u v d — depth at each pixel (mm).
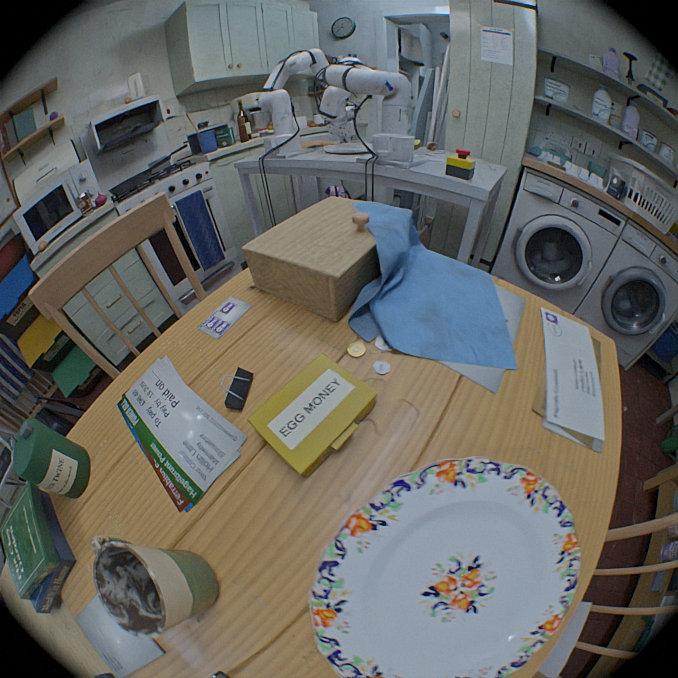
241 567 160
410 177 587
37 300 270
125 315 1047
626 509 508
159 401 272
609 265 802
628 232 621
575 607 78
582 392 242
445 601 128
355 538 167
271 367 305
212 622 115
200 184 1052
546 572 117
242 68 920
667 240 440
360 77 410
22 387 780
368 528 173
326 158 715
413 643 102
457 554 156
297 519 194
